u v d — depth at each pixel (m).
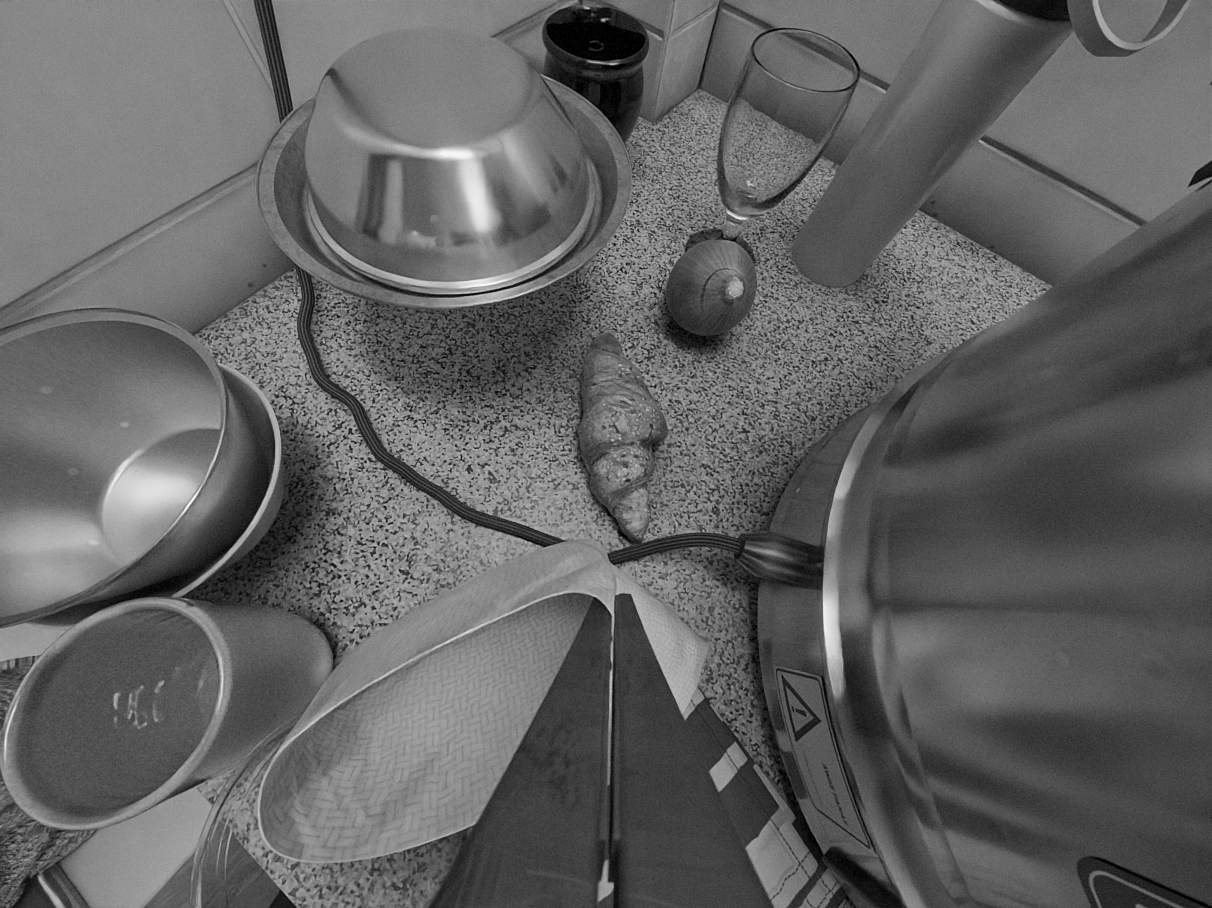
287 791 0.110
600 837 0.063
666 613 0.240
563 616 0.167
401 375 0.316
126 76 0.214
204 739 0.146
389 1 0.285
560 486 0.295
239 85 0.252
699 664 0.235
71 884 0.236
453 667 0.161
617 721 0.081
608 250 0.378
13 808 0.202
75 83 0.203
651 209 0.401
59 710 0.157
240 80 0.251
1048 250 0.395
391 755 0.134
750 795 0.232
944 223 0.431
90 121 0.214
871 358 0.358
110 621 0.161
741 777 0.236
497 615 0.107
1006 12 0.210
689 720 0.243
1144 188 0.330
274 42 0.226
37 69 0.191
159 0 0.207
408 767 0.130
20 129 0.198
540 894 0.055
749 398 0.333
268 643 0.181
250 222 0.302
